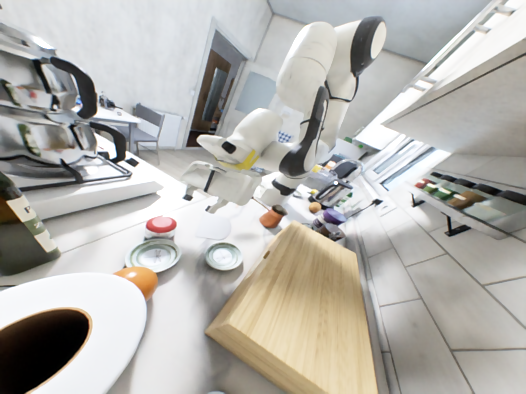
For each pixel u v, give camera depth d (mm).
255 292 240
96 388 78
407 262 414
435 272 342
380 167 1648
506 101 230
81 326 146
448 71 327
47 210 299
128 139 1589
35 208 282
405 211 585
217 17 1835
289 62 345
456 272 313
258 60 2658
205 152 3312
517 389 180
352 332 245
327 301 275
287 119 2906
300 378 185
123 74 1594
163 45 1660
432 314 291
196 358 235
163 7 1462
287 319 225
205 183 334
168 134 2388
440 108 330
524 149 344
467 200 357
